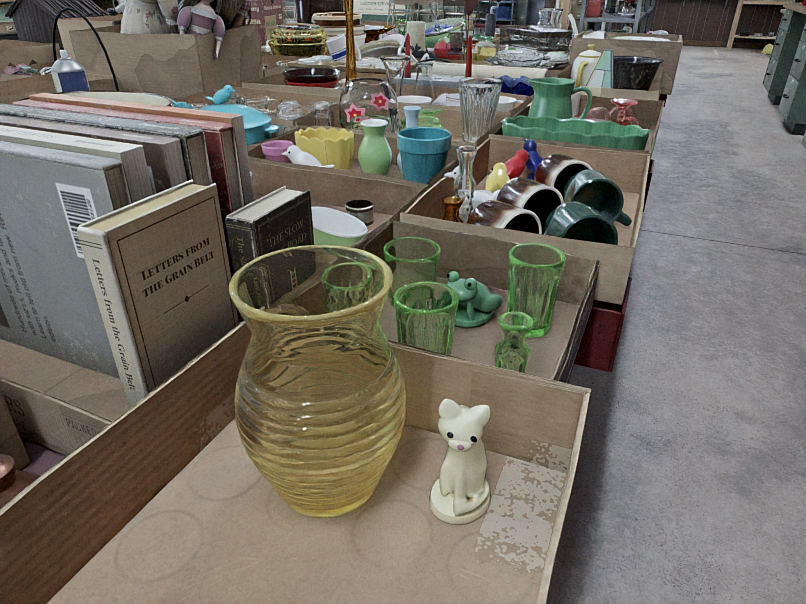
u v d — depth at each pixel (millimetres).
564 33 2037
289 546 392
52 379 552
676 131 4813
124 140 499
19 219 501
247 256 537
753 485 1475
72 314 534
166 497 428
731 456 1564
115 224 399
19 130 505
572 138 1070
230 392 492
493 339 616
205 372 456
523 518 413
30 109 583
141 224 407
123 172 448
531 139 1039
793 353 1991
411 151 968
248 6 1660
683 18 10491
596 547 1313
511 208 735
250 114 1148
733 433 1642
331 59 1996
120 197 453
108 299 407
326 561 382
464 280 631
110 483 387
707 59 8939
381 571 376
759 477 1499
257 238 530
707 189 3512
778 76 5695
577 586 1229
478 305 636
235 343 485
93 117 552
